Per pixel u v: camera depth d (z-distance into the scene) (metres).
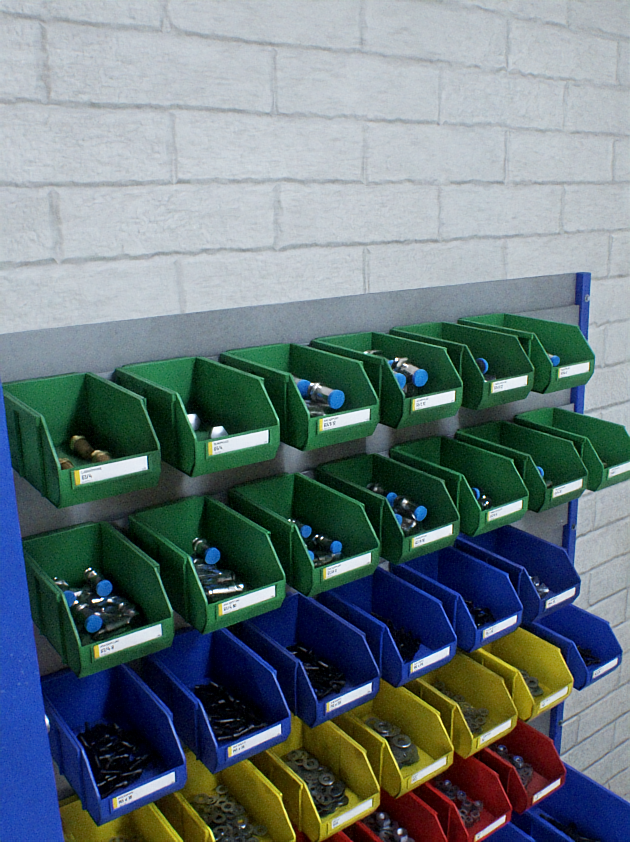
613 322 1.378
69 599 0.789
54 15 0.752
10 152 0.753
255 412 0.809
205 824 0.872
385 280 1.057
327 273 1.000
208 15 0.844
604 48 1.234
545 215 1.222
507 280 1.188
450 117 1.071
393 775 1.005
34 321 0.797
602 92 1.250
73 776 0.792
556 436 1.145
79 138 0.789
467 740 1.072
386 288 1.061
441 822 1.147
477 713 1.154
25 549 0.815
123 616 0.782
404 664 0.959
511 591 1.086
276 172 0.930
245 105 0.890
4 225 0.763
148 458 0.703
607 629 1.274
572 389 1.328
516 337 1.009
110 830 0.941
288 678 0.920
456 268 1.130
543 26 1.145
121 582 0.838
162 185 0.850
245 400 0.820
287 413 0.827
